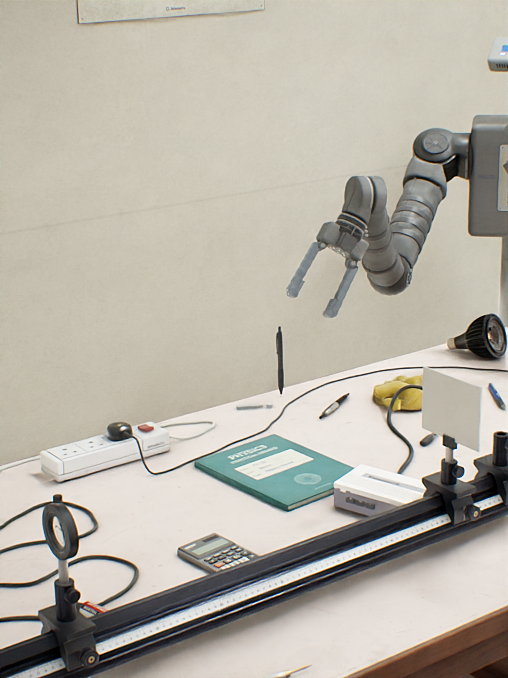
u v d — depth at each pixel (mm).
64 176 2970
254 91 3220
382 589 1913
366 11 3364
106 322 3130
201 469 2322
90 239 3049
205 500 2207
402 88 3498
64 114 2932
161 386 3270
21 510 2183
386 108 3482
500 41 3152
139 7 2974
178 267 3213
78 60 2921
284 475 2267
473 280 3838
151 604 1718
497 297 3916
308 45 3282
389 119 3498
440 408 1994
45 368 3062
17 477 2308
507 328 3054
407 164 3575
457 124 3649
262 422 2531
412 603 1874
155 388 3261
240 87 3193
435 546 2037
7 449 3054
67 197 2987
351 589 1915
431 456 2364
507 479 2041
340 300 2777
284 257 3401
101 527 2118
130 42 2986
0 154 2865
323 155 3395
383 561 1920
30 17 2829
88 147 2988
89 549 2047
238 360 3394
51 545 1629
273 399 2646
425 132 3239
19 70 2844
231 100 3186
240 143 3233
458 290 3811
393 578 1944
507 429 2477
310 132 3352
